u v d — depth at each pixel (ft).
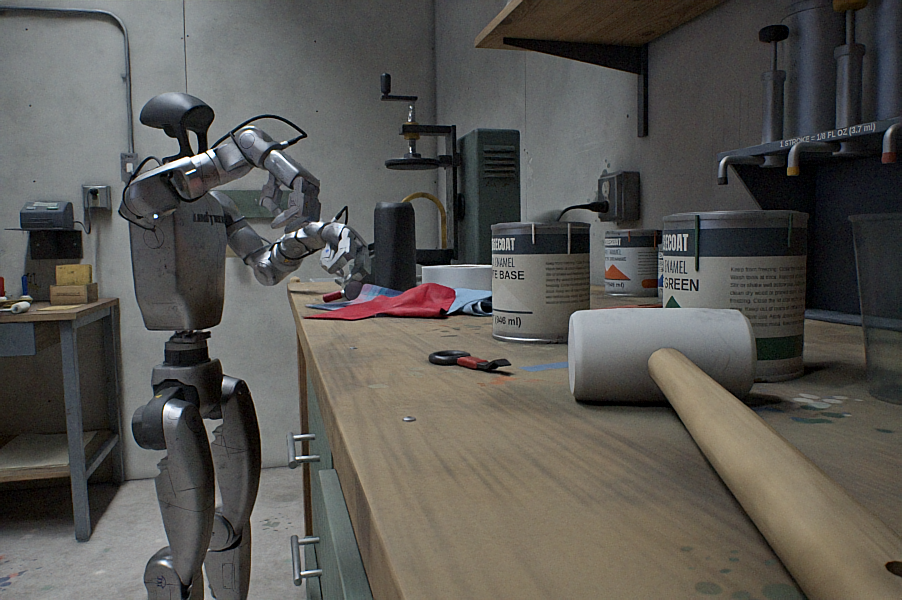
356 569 1.487
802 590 0.610
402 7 9.908
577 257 2.273
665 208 4.333
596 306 3.542
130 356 9.336
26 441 8.502
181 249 4.241
